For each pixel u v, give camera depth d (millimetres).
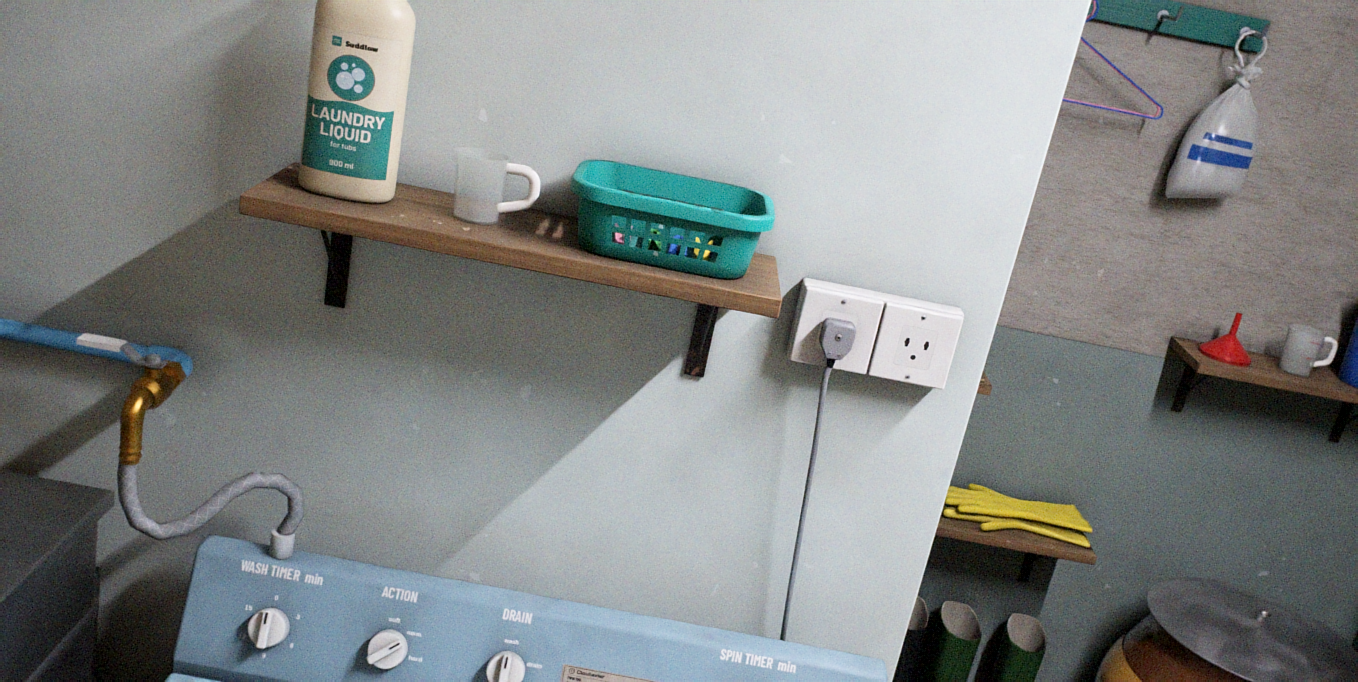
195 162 1364
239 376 1442
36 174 1373
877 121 1327
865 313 1359
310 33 1316
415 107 1337
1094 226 2573
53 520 1350
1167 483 2748
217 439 1469
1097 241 2583
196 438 1469
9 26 1323
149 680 1578
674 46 1308
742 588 1510
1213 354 2531
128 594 1539
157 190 1375
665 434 1449
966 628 2822
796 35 1301
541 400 1440
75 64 1334
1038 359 2666
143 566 1526
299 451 1470
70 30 1322
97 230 1392
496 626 1416
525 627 1417
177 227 1388
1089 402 2693
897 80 1312
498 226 1276
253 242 1391
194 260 1399
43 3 1314
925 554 1488
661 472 1465
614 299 1399
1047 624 2869
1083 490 2759
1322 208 2547
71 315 1425
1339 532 2773
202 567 1405
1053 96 1313
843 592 1508
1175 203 2553
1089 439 2720
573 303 1402
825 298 1355
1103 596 2841
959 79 1310
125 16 1316
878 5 1289
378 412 1451
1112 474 2745
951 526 2595
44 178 1375
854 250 1372
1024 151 1332
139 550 1519
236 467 1480
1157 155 2523
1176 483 2747
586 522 1488
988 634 2882
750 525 1483
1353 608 2832
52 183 1376
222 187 1372
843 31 1298
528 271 1391
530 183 1269
